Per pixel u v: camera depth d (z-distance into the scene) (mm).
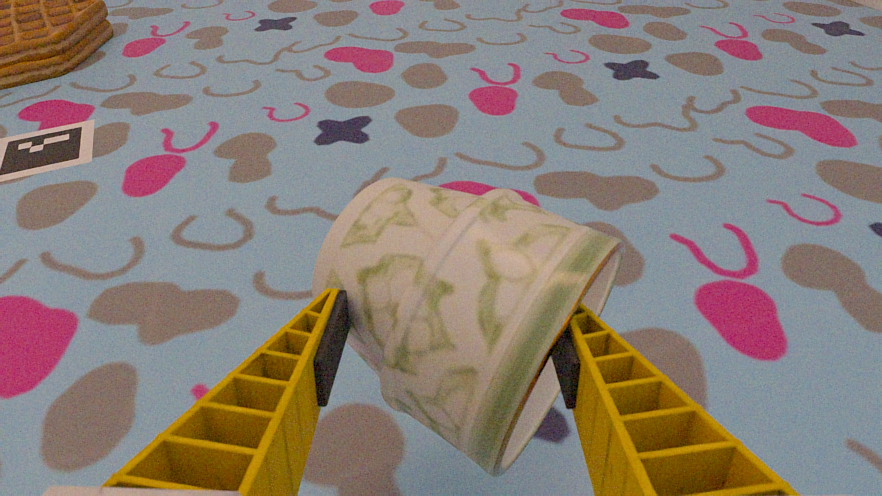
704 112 438
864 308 279
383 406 243
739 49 534
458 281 132
